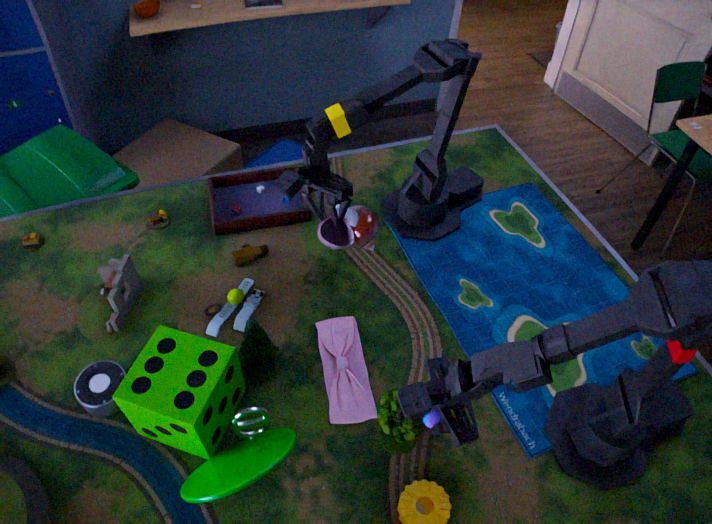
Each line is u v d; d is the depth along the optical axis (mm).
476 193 1348
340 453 886
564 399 957
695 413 950
